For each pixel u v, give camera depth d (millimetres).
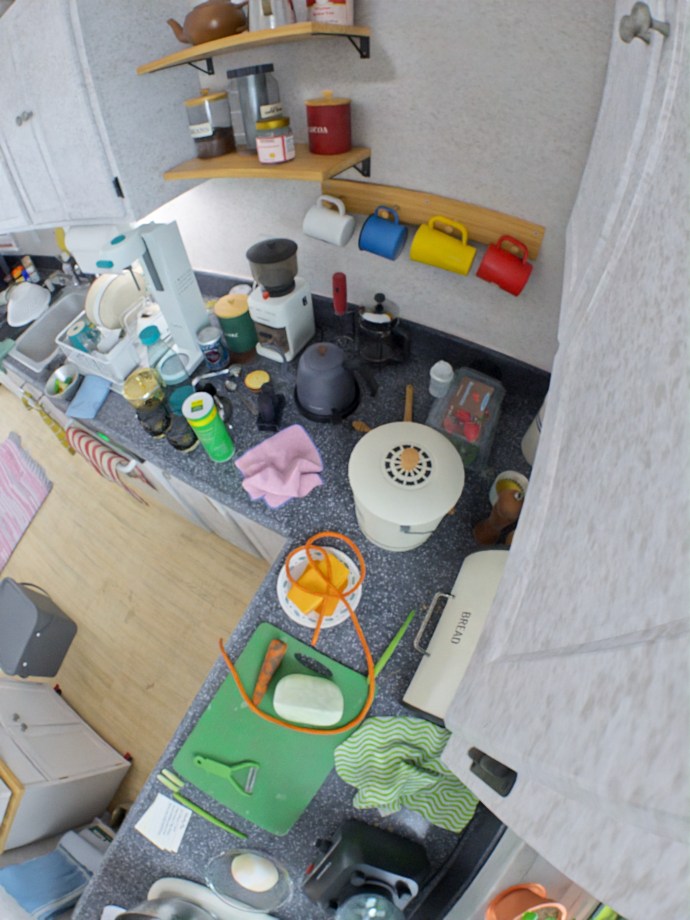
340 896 311
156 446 917
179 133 623
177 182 711
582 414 223
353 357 1045
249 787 518
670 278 121
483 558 662
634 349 156
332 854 392
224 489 850
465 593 642
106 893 318
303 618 692
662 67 83
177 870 401
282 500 831
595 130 352
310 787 522
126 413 979
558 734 84
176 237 779
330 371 833
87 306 1009
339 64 468
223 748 558
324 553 722
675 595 71
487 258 636
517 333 845
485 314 850
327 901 309
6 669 1058
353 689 621
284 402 955
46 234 1348
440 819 481
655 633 70
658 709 51
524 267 625
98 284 995
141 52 384
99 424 964
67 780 726
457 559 752
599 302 248
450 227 631
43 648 1243
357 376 1008
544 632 148
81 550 1703
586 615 118
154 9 309
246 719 591
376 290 950
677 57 61
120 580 1628
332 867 363
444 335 947
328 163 556
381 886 319
